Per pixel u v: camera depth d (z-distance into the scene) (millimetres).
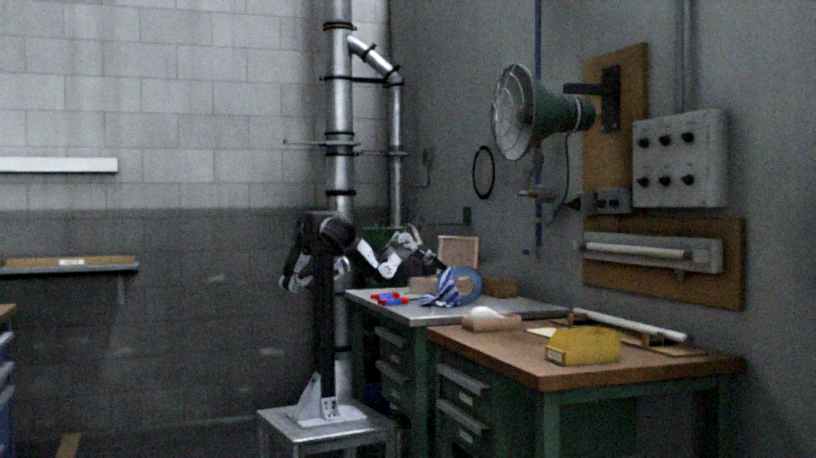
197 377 4576
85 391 4381
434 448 3442
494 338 2333
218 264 4595
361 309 3322
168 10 4462
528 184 3025
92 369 4389
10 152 4222
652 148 2269
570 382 1851
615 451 2267
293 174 4722
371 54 4428
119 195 4408
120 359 4435
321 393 2857
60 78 4291
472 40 3675
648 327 2228
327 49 4481
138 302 4458
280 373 4733
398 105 4391
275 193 4691
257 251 4666
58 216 4309
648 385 1946
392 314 2813
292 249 2992
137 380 4468
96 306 4386
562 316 2815
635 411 2285
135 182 4433
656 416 2390
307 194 4753
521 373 1907
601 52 2638
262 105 4650
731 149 2059
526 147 2350
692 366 1963
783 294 1900
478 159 3637
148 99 4442
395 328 2883
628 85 2460
